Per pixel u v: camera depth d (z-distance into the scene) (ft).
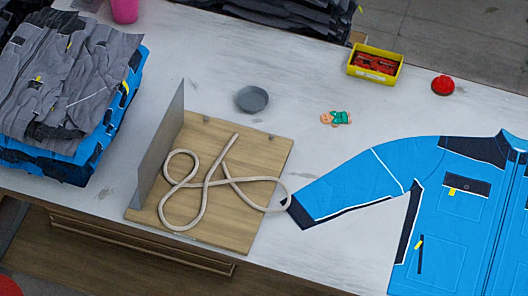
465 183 11.858
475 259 11.337
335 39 14.370
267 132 12.263
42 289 13.922
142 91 12.594
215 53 12.901
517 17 16.435
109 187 11.873
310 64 12.802
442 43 16.139
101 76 11.770
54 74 11.671
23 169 11.837
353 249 11.431
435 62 15.936
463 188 11.823
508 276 11.224
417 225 11.570
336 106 12.460
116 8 12.919
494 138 12.197
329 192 11.804
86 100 11.594
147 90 12.602
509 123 12.324
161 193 11.752
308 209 11.684
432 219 11.608
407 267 11.293
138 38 12.091
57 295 13.874
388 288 11.167
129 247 13.455
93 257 13.538
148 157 11.302
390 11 16.492
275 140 12.125
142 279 13.366
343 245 11.458
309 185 11.859
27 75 11.689
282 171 11.973
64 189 11.863
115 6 12.897
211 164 11.954
